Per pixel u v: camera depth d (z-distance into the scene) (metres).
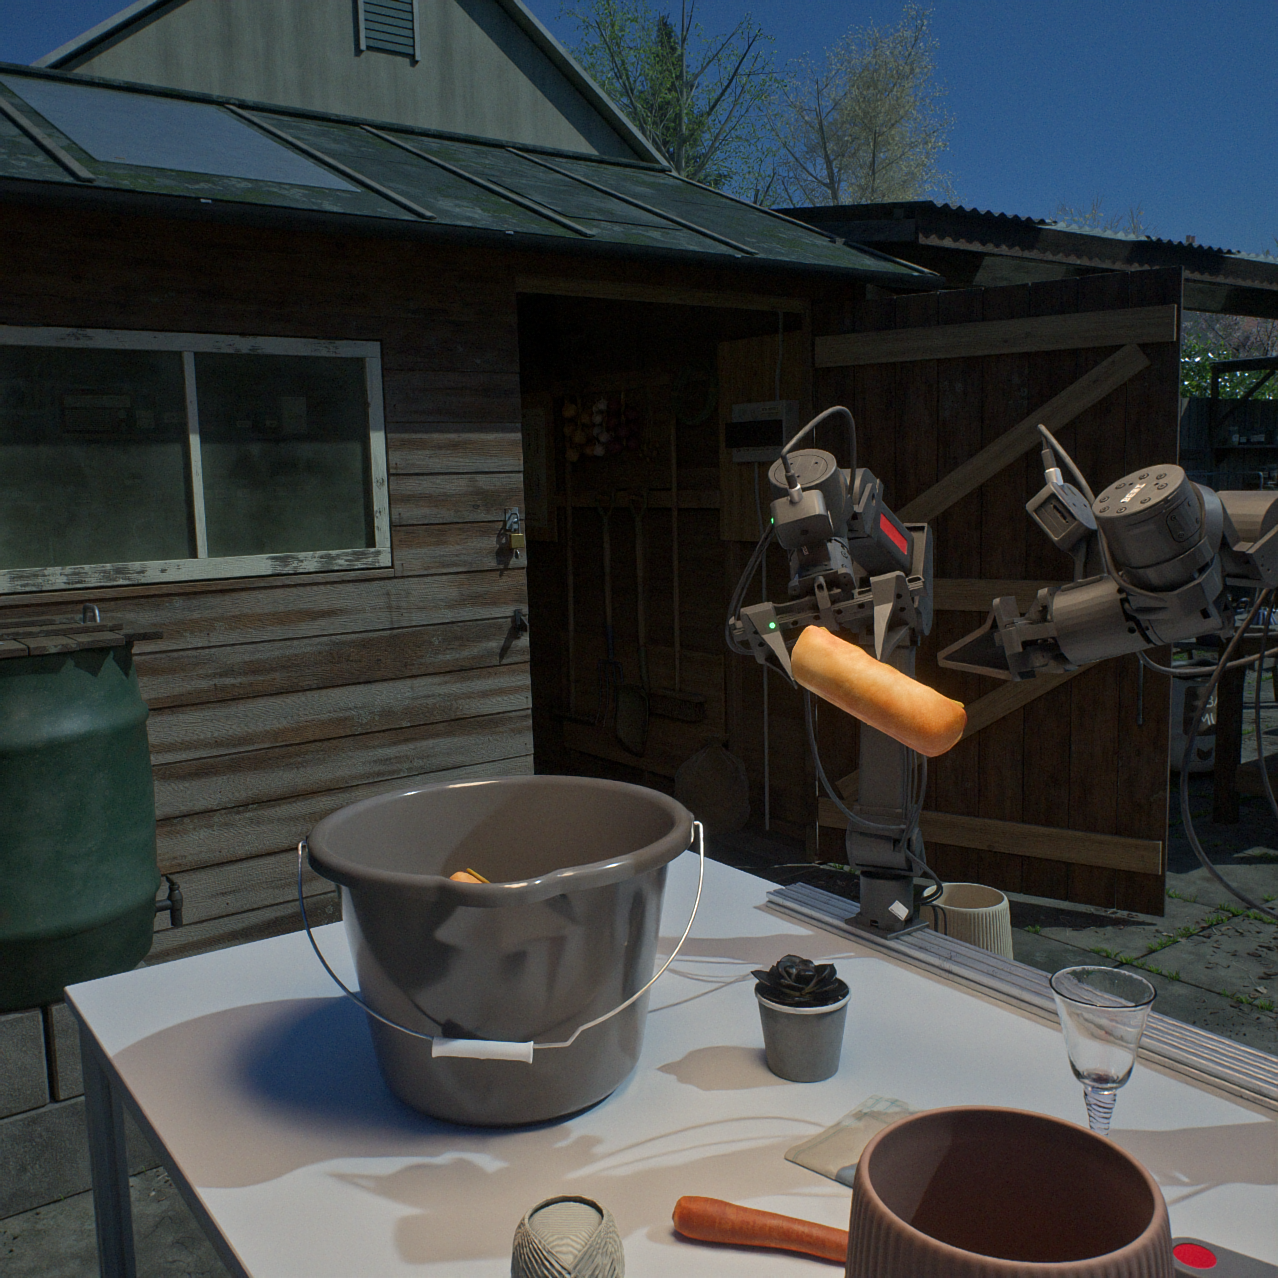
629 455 5.347
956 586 3.959
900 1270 0.624
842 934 1.485
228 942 3.170
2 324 2.773
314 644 3.240
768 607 1.082
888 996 1.318
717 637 5.076
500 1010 1.020
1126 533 0.823
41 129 3.074
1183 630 0.845
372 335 3.256
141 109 3.673
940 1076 1.142
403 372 3.321
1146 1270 0.608
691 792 4.743
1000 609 0.889
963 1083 1.128
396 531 3.349
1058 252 4.722
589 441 5.579
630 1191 0.971
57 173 2.652
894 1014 1.274
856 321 4.063
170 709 3.036
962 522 3.946
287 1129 1.078
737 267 3.617
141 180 2.776
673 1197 0.962
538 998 1.023
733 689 4.955
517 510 3.558
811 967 1.154
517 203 3.653
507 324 3.495
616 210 3.925
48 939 2.360
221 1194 0.982
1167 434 3.583
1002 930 3.255
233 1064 1.201
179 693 3.043
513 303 3.499
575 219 3.617
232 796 3.142
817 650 0.999
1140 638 0.862
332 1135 1.066
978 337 3.828
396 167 3.779
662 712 5.219
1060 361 3.723
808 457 1.135
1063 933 3.712
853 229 4.509
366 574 3.303
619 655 5.548
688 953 1.450
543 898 0.969
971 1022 1.251
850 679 0.986
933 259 4.693
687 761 4.838
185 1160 1.033
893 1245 0.629
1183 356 11.464
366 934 1.048
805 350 4.219
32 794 2.317
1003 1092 1.110
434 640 3.444
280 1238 0.922
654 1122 1.074
